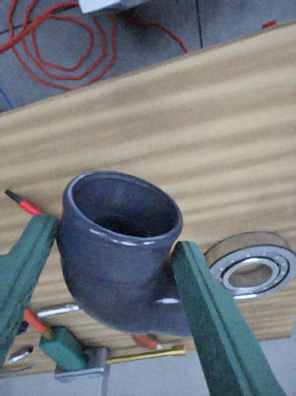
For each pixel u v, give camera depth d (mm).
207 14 789
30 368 457
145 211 143
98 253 95
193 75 169
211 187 229
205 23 804
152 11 779
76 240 98
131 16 785
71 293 121
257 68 168
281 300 362
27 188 223
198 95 178
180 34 820
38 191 225
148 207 141
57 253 279
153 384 451
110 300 113
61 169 212
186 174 219
